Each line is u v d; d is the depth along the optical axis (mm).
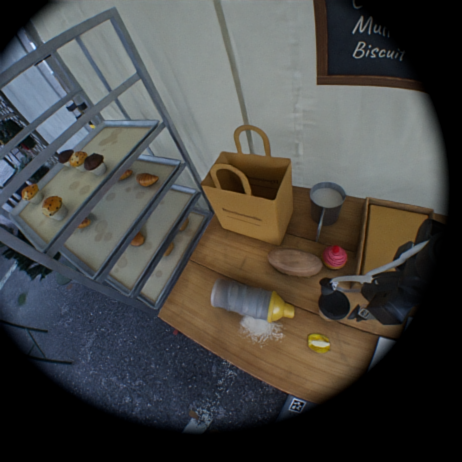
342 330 458
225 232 742
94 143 951
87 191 709
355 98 524
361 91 502
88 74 997
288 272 555
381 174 655
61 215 645
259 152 884
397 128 521
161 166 1043
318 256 591
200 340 548
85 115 573
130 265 992
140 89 919
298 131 718
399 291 240
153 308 959
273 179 639
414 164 572
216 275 655
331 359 427
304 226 663
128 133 894
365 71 423
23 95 1573
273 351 480
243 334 527
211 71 690
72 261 797
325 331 470
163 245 1012
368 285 305
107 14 524
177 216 1095
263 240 670
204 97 778
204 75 710
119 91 643
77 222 614
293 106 656
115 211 937
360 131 584
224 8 520
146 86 711
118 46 776
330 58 442
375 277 302
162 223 1097
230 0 497
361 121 561
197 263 708
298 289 554
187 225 1315
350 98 533
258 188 711
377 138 571
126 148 813
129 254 1036
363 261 515
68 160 840
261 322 531
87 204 631
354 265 538
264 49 561
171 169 1001
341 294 425
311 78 559
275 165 589
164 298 1051
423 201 645
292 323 507
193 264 703
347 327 458
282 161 565
